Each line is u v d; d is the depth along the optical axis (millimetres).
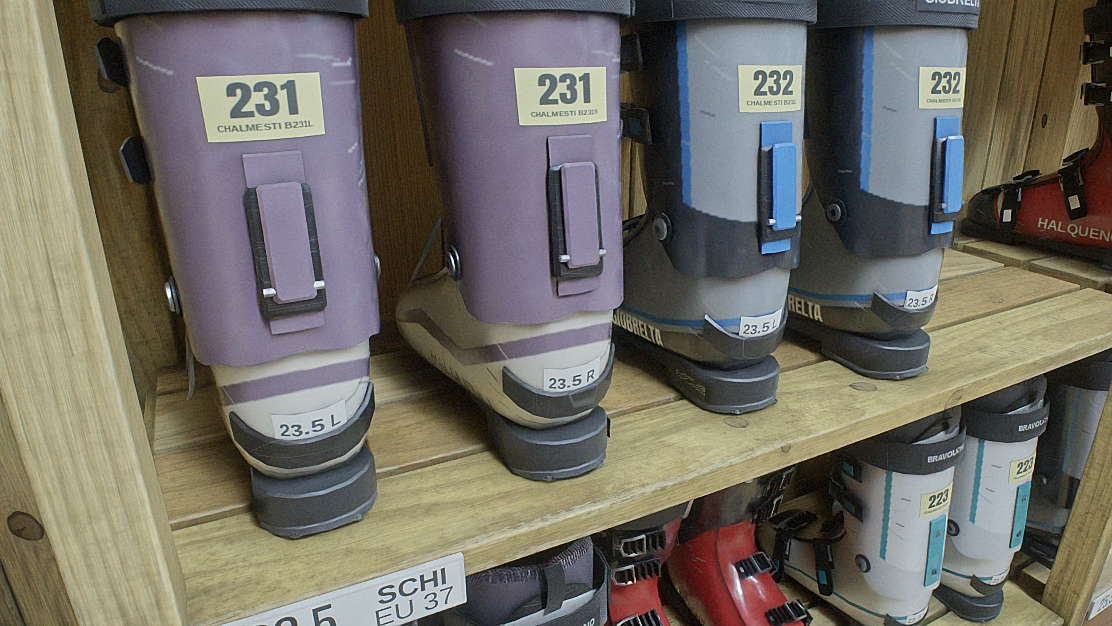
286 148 330
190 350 440
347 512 391
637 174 839
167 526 326
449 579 377
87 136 518
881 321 557
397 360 610
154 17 303
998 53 1075
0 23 215
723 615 796
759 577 811
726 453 469
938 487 747
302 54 327
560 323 406
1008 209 928
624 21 473
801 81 468
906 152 507
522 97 365
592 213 381
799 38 457
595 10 366
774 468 481
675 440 485
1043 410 789
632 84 502
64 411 261
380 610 362
